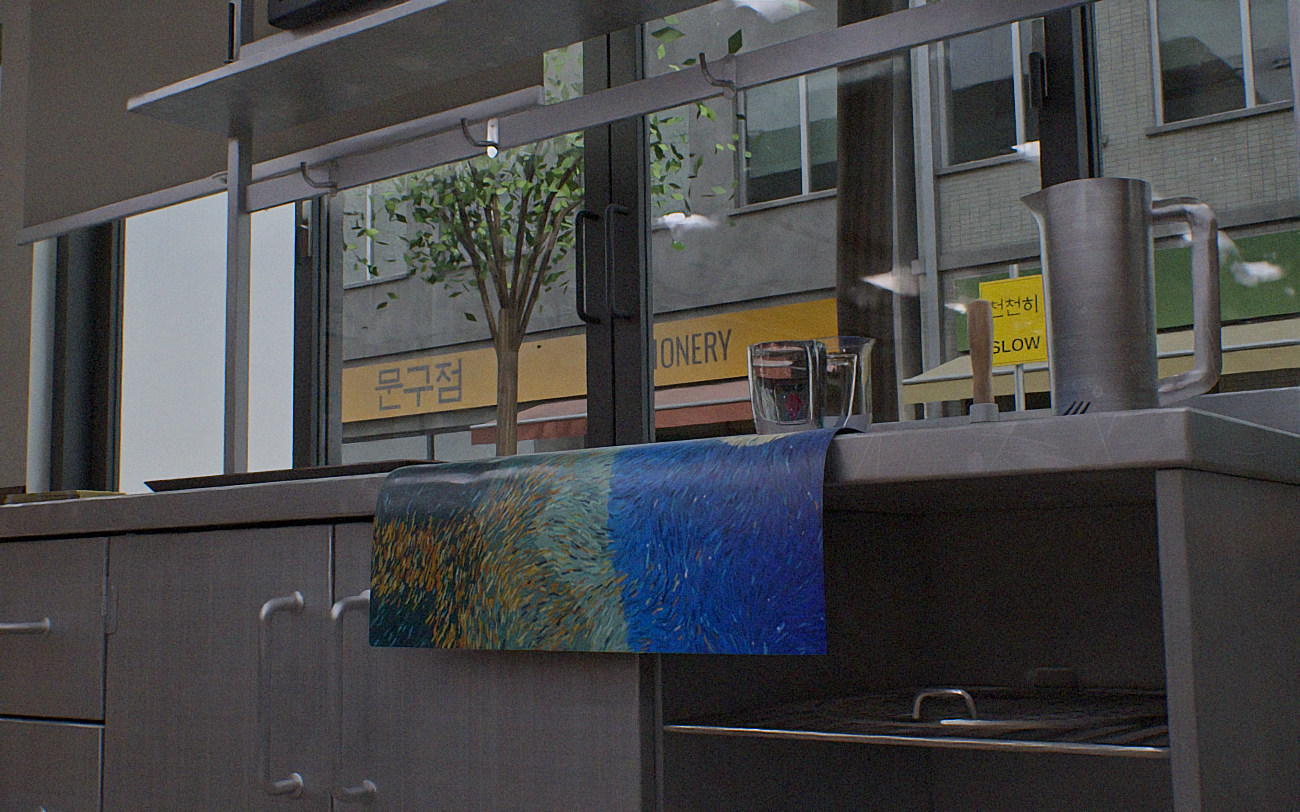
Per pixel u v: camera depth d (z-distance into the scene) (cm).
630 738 113.4
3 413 277.8
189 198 240.8
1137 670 137.7
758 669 125.7
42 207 268.7
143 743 149.2
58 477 273.2
